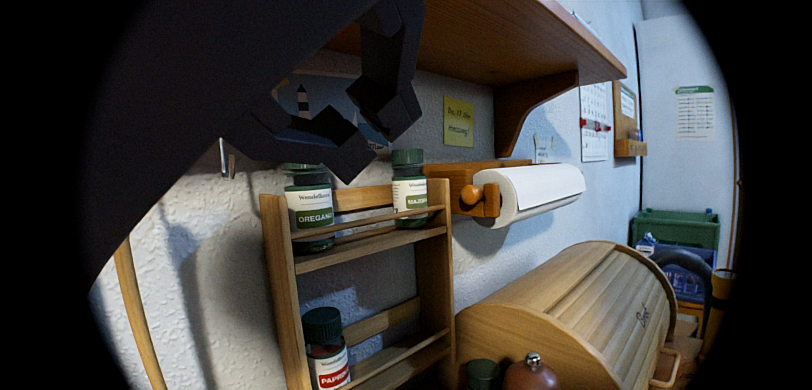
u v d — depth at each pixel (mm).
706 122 1293
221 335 265
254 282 286
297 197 265
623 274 444
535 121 661
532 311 318
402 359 336
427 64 391
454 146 477
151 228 226
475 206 367
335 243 313
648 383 328
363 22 72
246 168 277
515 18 265
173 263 238
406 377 341
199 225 252
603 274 434
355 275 364
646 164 1555
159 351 228
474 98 507
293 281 246
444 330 386
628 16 1430
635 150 1202
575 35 302
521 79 482
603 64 400
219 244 263
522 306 329
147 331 174
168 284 235
